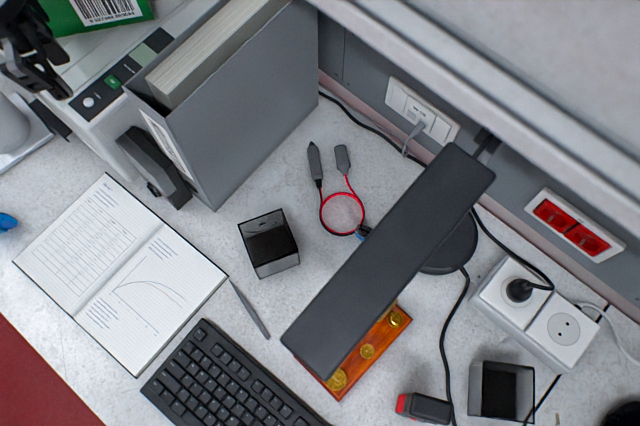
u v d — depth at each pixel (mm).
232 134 797
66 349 851
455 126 814
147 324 857
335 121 995
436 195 517
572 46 260
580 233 802
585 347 804
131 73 786
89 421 1653
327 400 828
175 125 658
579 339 808
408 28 313
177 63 674
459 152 527
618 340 824
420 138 923
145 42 804
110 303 865
